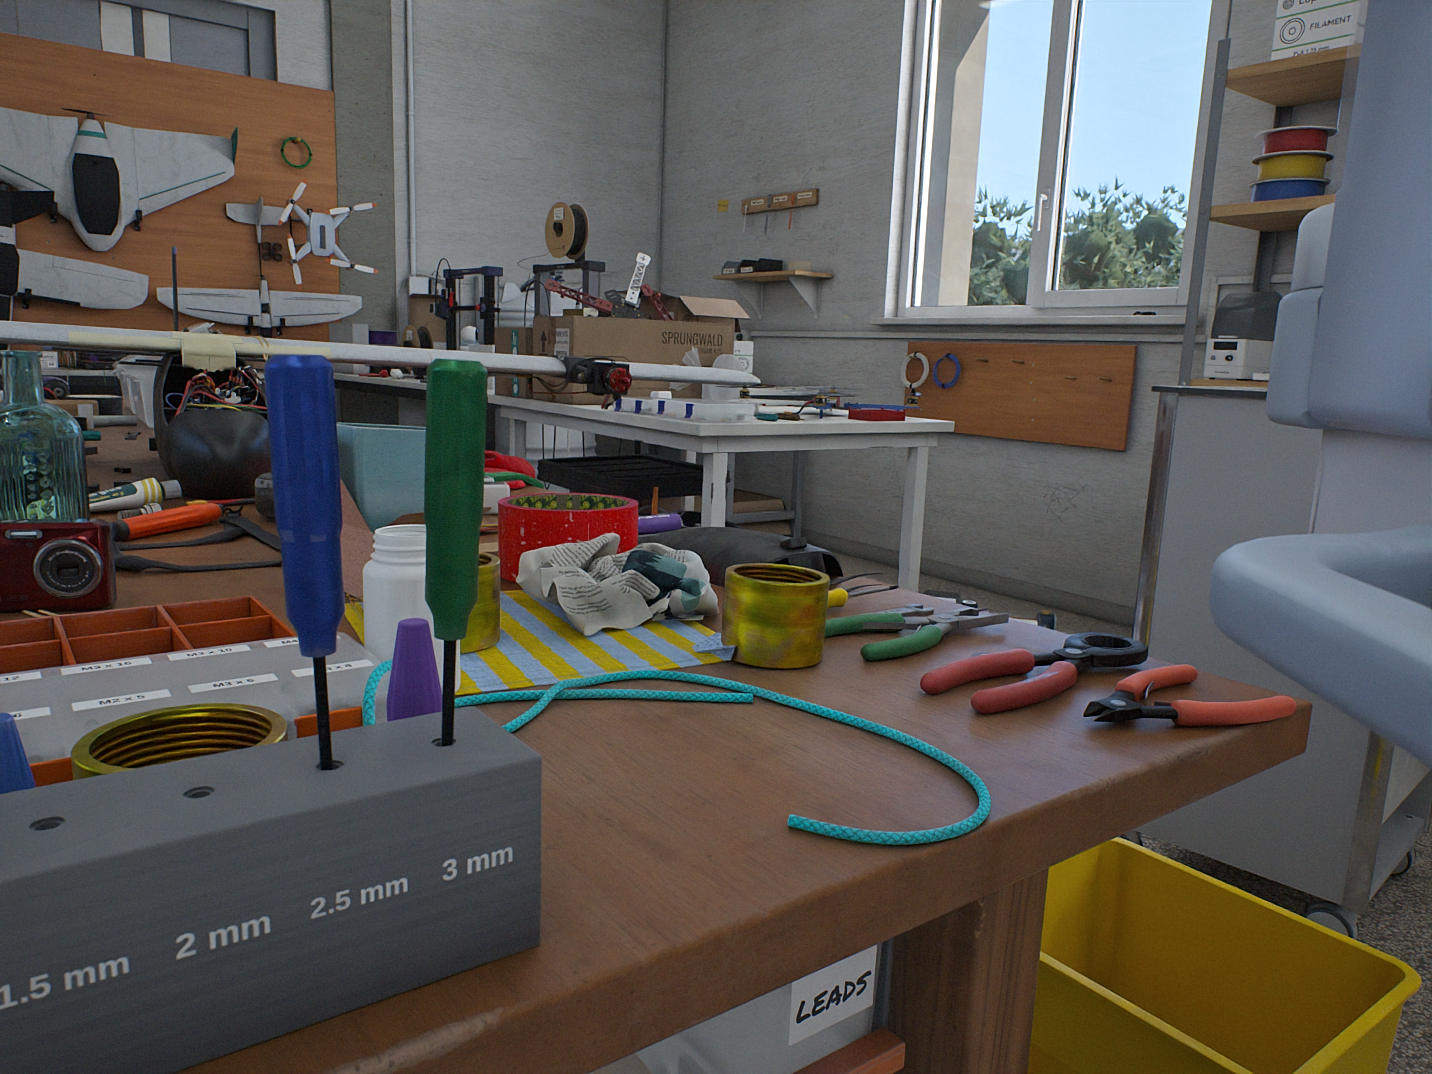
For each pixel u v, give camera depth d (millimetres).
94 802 261
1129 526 3557
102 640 553
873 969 633
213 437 1093
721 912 335
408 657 356
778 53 4831
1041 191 3798
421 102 4831
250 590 734
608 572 709
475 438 287
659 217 5707
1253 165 3129
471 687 541
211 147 4252
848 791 432
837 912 357
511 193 5172
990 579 4055
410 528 530
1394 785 1589
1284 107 3020
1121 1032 788
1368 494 316
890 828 399
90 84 4018
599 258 5531
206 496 1116
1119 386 3508
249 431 1123
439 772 288
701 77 5325
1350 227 300
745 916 333
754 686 549
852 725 510
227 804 263
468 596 296
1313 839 1596
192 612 629
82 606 662
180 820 254
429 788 281
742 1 5013
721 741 482
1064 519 3766
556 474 3015
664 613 682
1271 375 348
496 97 5044
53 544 647
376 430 679
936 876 388
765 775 445
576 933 320
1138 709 522
